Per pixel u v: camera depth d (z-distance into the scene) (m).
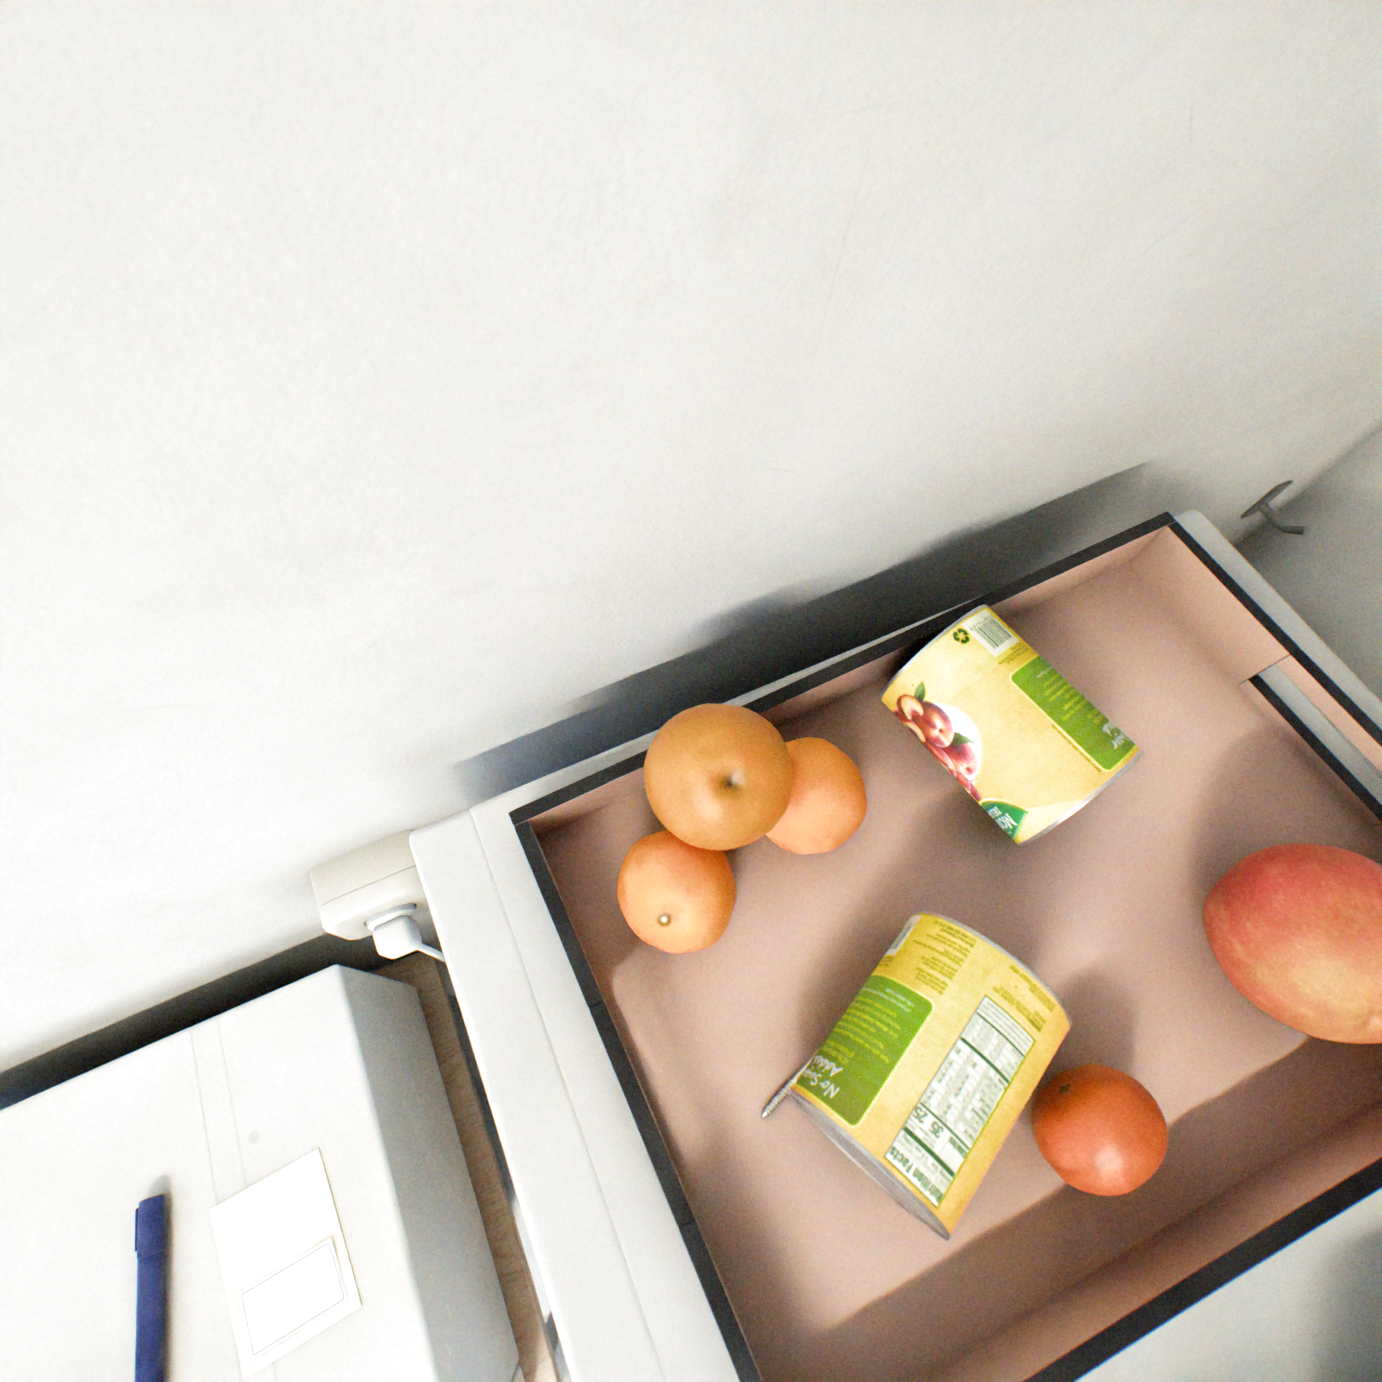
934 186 0.275
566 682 0.498
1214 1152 0.380
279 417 0.248
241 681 0.358
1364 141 0.354
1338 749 0.471
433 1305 0.617
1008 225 0.306
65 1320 0.598
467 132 0.199
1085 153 0.291
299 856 0.567
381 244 0.214
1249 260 0.399
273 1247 0.610
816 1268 0.365
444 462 0.293
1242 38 0.276
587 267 0.246
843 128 0.241
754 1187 0.379
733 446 0.357
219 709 0.370
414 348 0.246
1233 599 0.463
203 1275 0.606
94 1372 0.585
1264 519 0.862
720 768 0.370
